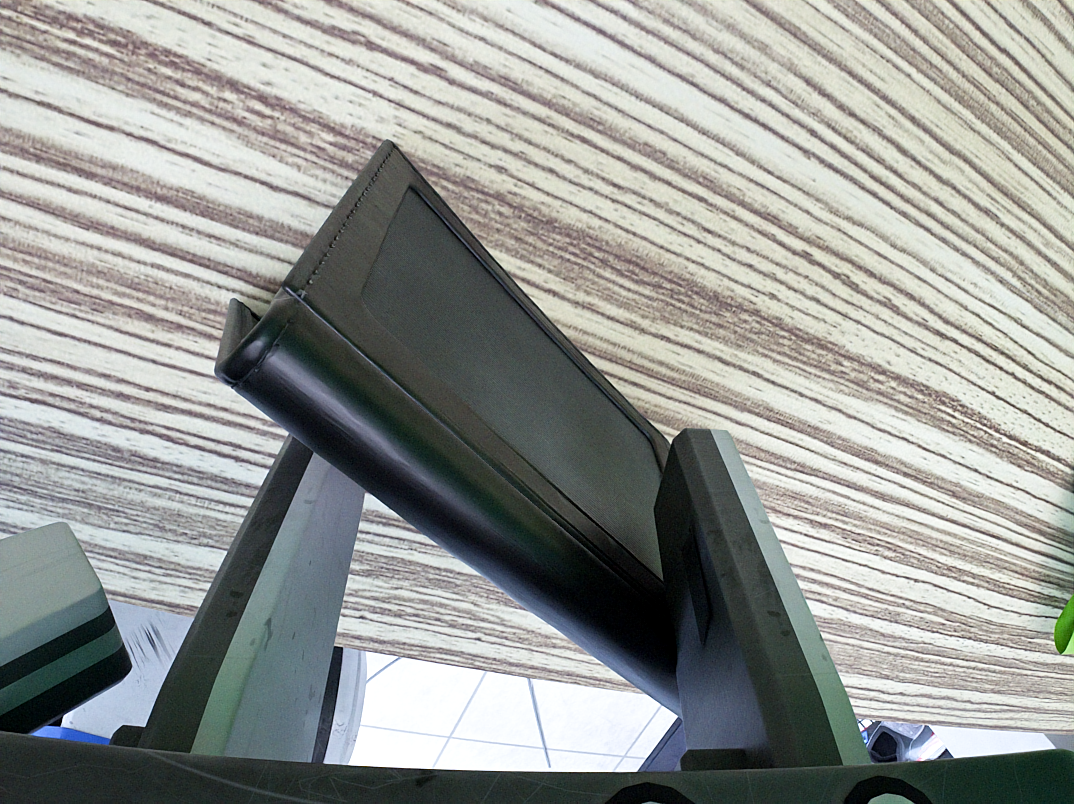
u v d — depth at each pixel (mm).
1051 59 150
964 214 165
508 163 135
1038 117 157
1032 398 200
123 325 132
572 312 153
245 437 149
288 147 125
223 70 116
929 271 170
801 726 61
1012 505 221
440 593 181
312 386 64
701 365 167
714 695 78
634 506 122
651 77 134
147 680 304
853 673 243
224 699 58
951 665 258
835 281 165
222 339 78
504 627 191
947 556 225
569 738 1385
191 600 164
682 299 158
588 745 1411
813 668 67
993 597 244
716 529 86
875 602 226
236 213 128
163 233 126
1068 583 254
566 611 84
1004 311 182
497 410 96
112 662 72
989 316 181
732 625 74
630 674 93
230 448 149
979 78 149
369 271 85
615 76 132
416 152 130
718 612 79
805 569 210
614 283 152
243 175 125
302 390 64
